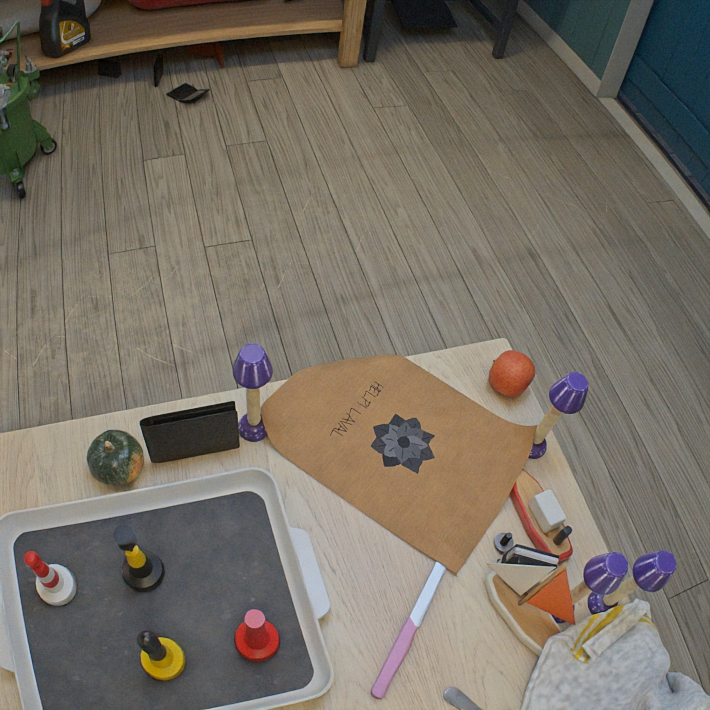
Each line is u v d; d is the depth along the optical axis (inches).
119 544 26.68
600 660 29.56
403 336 77.27
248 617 25.62
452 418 37.52
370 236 85.57
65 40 89.27
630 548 65.46
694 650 59.29
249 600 30.24
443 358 39.82
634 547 65.57
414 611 30.94
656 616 61.32
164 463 33.88
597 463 70.84
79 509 30.88
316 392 37.39
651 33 102.59
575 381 31.83
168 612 29.32
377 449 35.88
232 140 93.39
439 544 33.05
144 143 91.22
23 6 87.78
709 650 59.33
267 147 93.28
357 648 29.81
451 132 100.50
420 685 29.09
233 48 107.91
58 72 100.29
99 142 90.53
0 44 93.16
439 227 88.06
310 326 76.46
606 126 108.27
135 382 69.53
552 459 36.83
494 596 31.28
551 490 33.56
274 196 87.68
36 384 67.66
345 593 31.30
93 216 82.18
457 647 30.34
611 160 102.57
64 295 74.67
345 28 101.40
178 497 32.50
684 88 99.23
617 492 69.07
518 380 37.01
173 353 73.22
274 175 90.03
